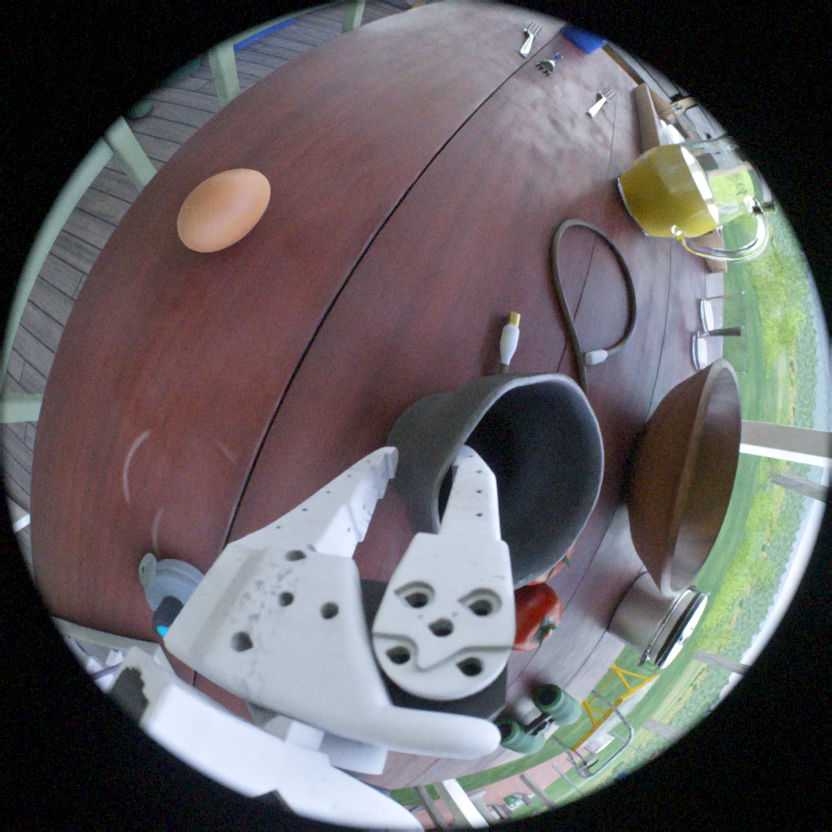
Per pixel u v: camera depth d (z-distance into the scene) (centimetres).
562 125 23.5
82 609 10.7
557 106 23.2
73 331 10.7
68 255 47.9
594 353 24.3
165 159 57.4
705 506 28.5
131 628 12.6
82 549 11.3
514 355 22.1
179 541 14.6
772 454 61.4
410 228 18.4
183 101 52.4
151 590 12.1
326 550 7.4
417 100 17.3
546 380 11.0
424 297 19.2
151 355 13.4
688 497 30.5
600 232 25.0
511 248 21.4
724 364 19.6
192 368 14.5
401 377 19.1
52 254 43.8
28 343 44.2
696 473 30.5
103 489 12.4
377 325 18.3
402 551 20.2
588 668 35.0
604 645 35.3
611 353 25.5
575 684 34.5
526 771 203.8
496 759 31.5
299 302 16.5
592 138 25.6
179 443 14.5
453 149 19.0
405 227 18.3
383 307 18.3
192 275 13.9
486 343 21.2
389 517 19.6
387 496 19.4
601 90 27.0
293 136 14.6
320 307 17.0
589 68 27.1
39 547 9.2
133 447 13.3
